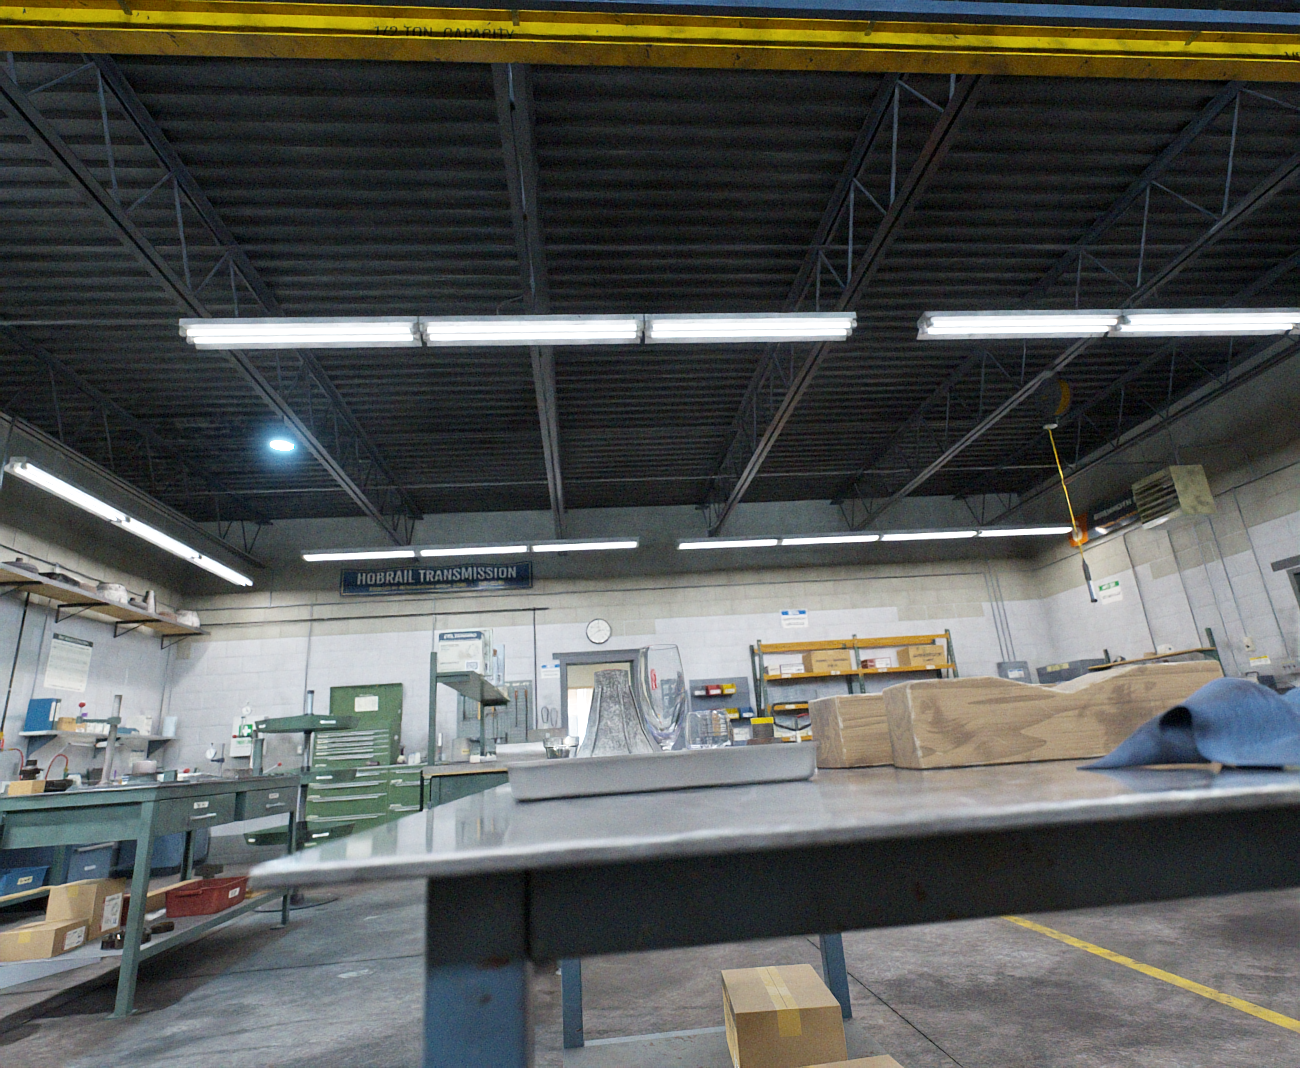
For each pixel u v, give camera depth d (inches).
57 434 260.59
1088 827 15.50
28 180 153.37
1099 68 106.65
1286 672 248.68
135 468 295.24
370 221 171.43
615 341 160.10
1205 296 223.84
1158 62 106.34
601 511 376.39
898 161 164.47
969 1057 79.51
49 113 138.05
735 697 351.70
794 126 152.36
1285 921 121.96
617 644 355.56
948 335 167.41
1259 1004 88.37
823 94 146.07
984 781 19.68
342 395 248.19
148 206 161.34
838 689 350.52
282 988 123.54
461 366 235.30
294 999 116.97
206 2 94.48
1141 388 283.37
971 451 336.59
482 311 207.83
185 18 95.12
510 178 127.35
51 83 115.03
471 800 28.79
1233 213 149.16
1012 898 14.93
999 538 390.02
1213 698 19.20
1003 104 150.85
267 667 338.90
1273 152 169.45
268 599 348.62
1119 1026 84.83
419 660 345.49
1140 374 271.29
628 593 363.97
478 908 13.91
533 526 370.86
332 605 350.34
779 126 152.04
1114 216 182.52
